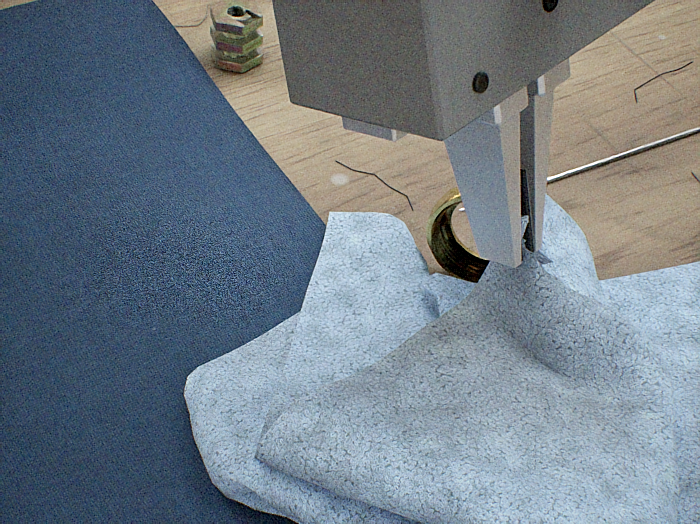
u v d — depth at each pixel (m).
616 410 0.539
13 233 0.630
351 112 0.471
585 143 0.696
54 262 0.618
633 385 0.545
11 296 0.603
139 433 0.555
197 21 0.751
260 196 0.653
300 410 0.505
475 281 0.621
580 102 0.718
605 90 0.726
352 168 0.674
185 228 0.635
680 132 0.705
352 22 0.452
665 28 0.767
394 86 0.453
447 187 0.668
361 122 0.473
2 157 0.662
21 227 0.633
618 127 0.706
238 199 0.650
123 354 0.583
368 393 0.520
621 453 0.517
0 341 0.585
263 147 0.677
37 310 0.598
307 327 0.585
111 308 0.601
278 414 0.532
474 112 0.459
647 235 0.651
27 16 0.738
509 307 0.557
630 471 0.509
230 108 0.697
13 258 0.619
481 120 0.497
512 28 0.462
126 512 0.529
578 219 0.657
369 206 0.656
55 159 0.664
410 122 0.456
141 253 0.624
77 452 0.547
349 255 0.614
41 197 0.647
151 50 0.723
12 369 0.575
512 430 0.515
